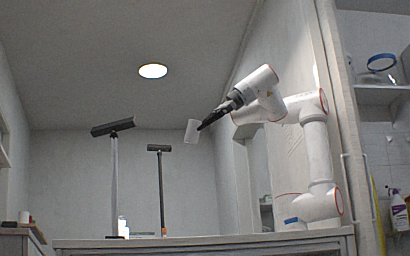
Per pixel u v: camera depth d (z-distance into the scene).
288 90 2.808
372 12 3.473
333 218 2.196
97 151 4.853
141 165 4.858
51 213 4.562
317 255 1.909
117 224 1.663
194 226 4.697
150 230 4.629
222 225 4.575
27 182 4.596
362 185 2.091
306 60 2.528
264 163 5.027
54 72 3.938
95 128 1.822
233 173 4.146
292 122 2.265
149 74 4.048
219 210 4.710
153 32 3.565
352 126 2.192
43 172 4.701
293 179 2.727
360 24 3.413
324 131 2.173
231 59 3.955
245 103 1.833
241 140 4.186
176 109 4.661
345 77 2.285
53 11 3.252
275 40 3.027
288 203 2.097
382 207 2.904
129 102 4.479
